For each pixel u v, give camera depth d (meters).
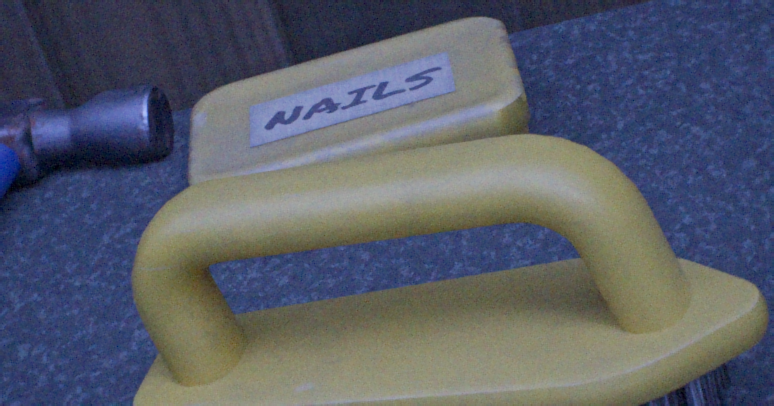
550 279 0.563
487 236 0.673
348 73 0.742
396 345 0.555
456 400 0.529
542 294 0.558
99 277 0.722
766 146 0.676
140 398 0.567
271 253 0.542
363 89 0.726
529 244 0.661
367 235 0.532
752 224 0.635
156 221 0.552
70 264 0.736
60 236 0.759
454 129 0.685
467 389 0.529
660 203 0.662
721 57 0.741
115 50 0.924
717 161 0.676
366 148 0.686
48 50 0.924
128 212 0.761
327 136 0.701
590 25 0.795
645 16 0.789
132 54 0.924
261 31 0.908
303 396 0.546
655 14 0.788
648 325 0.526
